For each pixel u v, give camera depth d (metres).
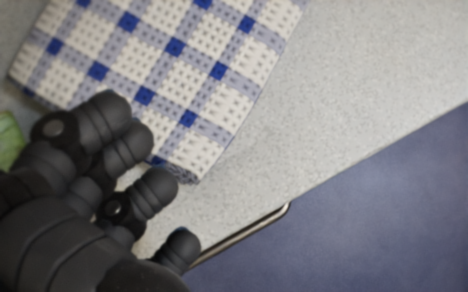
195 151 0.255
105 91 0.168
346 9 0.295
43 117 0.153
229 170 0.282
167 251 0.210
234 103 0.258
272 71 0.286
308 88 0.290
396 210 1.137
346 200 1.116
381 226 1.131
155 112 0.252
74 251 0.096
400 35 0.301
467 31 0.310
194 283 1.055
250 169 0.284
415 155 1.147
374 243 1.127
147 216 0.205
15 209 0.097
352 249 1.118
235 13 0.257
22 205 0.099
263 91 0.285
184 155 0.254
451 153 1.164
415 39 0.303
